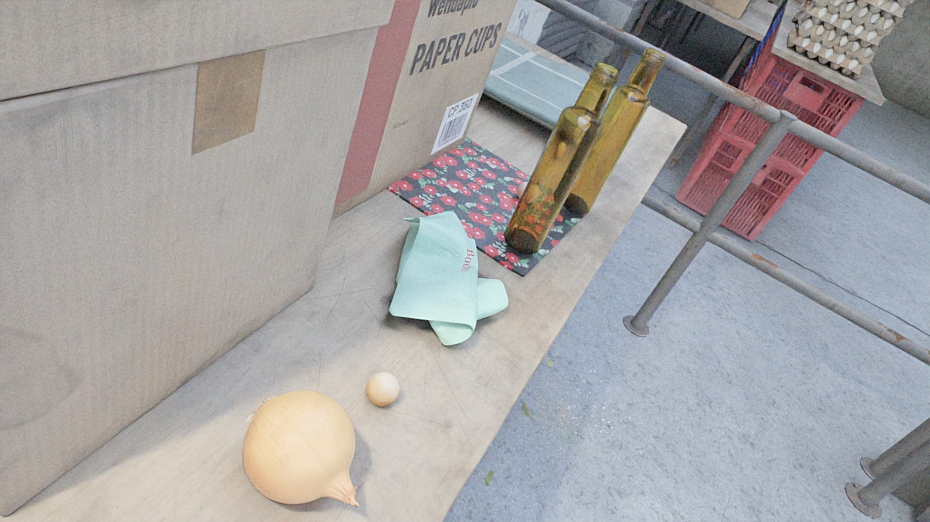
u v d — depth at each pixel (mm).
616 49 4183
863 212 3805
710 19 7274
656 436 1716
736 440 1817
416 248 652
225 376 488
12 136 240
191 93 312
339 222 686
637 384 1856
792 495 1724
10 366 303
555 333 668
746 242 2891
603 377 1827
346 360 542
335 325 568
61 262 296
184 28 284
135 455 418
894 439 2095
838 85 2436
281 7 330
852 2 2414
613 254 2390
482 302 621
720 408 1904
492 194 843
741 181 1705
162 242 355
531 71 1276
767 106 1610
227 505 414
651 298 1987
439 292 597
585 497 1478
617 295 2183
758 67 2871
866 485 1795
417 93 694
